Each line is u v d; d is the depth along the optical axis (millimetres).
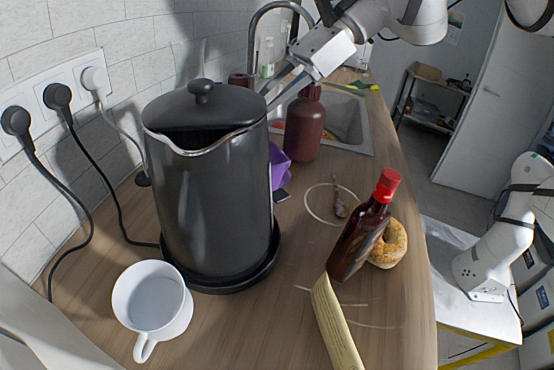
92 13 235
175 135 267
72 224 321
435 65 2389
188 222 212
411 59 2466
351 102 908
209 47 597
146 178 440
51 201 271
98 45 274
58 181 253
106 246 315
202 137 296
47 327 114
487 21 1716
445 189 1978
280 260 333
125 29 311
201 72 605
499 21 964
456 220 1666
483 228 1609
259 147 203
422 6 222
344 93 932
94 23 247
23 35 150
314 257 340
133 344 219
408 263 336
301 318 270
